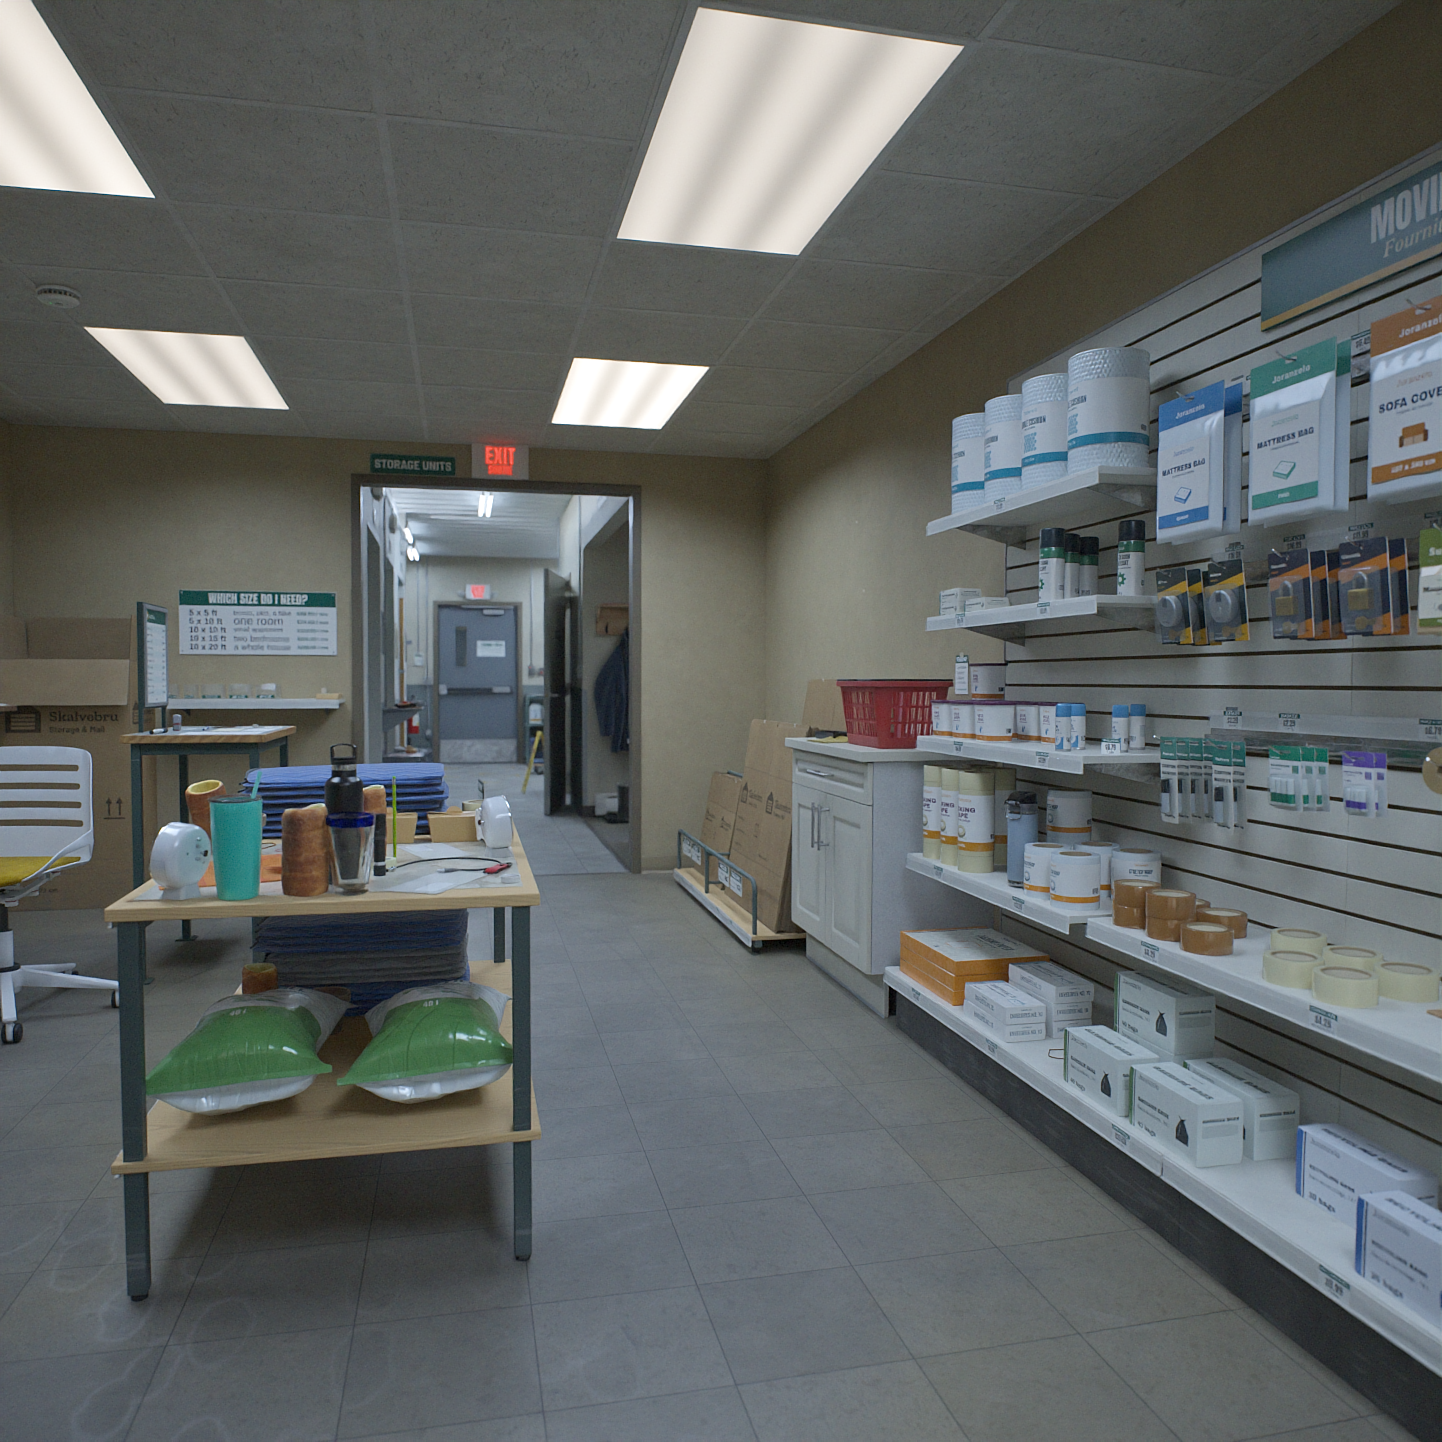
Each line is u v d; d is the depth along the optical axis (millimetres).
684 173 2866
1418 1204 1686
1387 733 2131
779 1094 3022
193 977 4171
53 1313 1939
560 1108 2915
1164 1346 1863
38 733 5317
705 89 2453
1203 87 2430
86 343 4322
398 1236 2232
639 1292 2032
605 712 8987
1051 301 3393
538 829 8405
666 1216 2326
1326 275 2263
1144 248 2926
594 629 9098
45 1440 1609
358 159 2793
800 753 4394
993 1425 1664
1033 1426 1661
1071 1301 2003
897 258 3450
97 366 4635
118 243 3324
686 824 6551
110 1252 2153
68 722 5345
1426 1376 1608
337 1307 1974
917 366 4398
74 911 5338
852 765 3809
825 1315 1960
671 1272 2103
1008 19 2189
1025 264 3493
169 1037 3466
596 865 6775
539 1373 1789
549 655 9211
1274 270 2410
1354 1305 1689
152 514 5829
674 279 3644
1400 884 2110
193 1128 2122
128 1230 1972
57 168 2819
